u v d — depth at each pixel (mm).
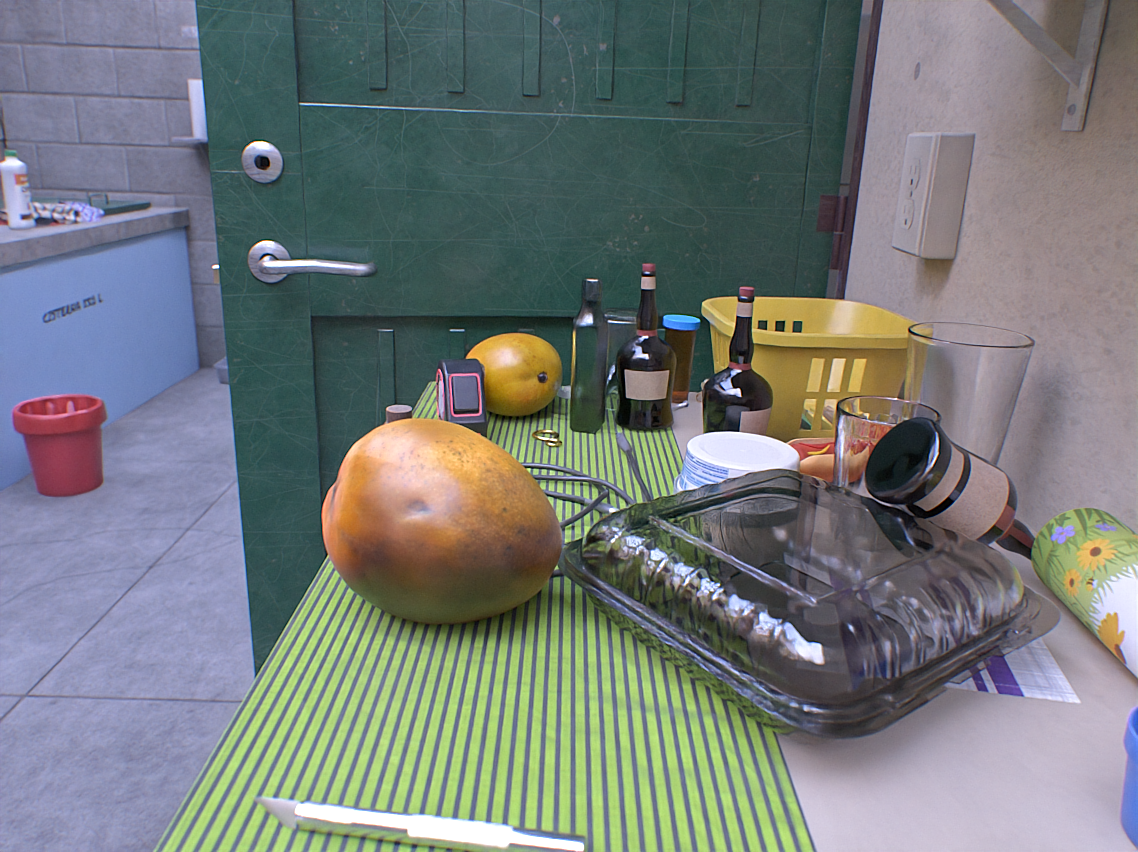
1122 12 623
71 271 3252
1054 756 439
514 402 886
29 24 3951
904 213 906
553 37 1109
